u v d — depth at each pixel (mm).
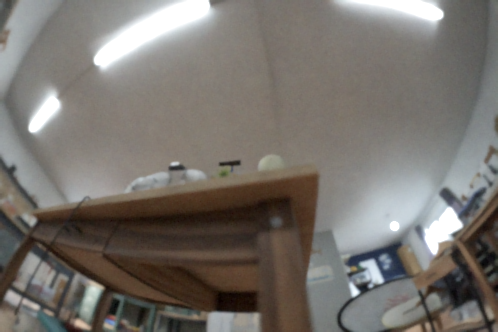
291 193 327
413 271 3045
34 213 432
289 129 1868
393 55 1241
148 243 303
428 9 745
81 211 377
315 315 2049
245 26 1175
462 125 1643
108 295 797
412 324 831
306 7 1046
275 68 1443
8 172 1076
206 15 1078
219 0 985
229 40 1255
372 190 2543
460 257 596
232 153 2056
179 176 1072
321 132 1891
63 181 2253
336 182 2401
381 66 1344
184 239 302
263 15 1110
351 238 3556
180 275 559
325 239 3095
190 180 1072
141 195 342
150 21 1022
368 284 3101
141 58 1250
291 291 193
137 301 1956
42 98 1156
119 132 1759
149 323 1669
